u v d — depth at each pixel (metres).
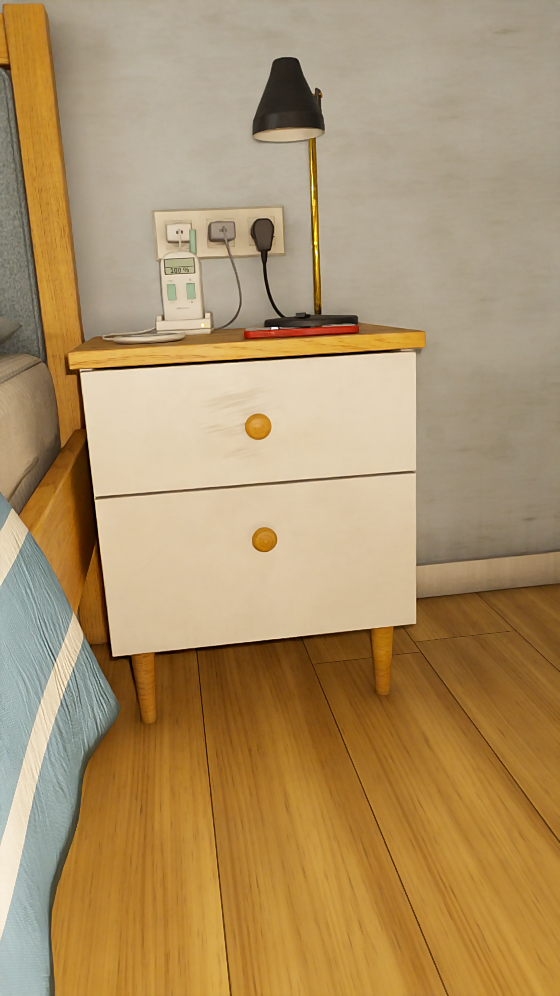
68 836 0.450
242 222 1.302
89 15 1.201
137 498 1.002
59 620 0.524
